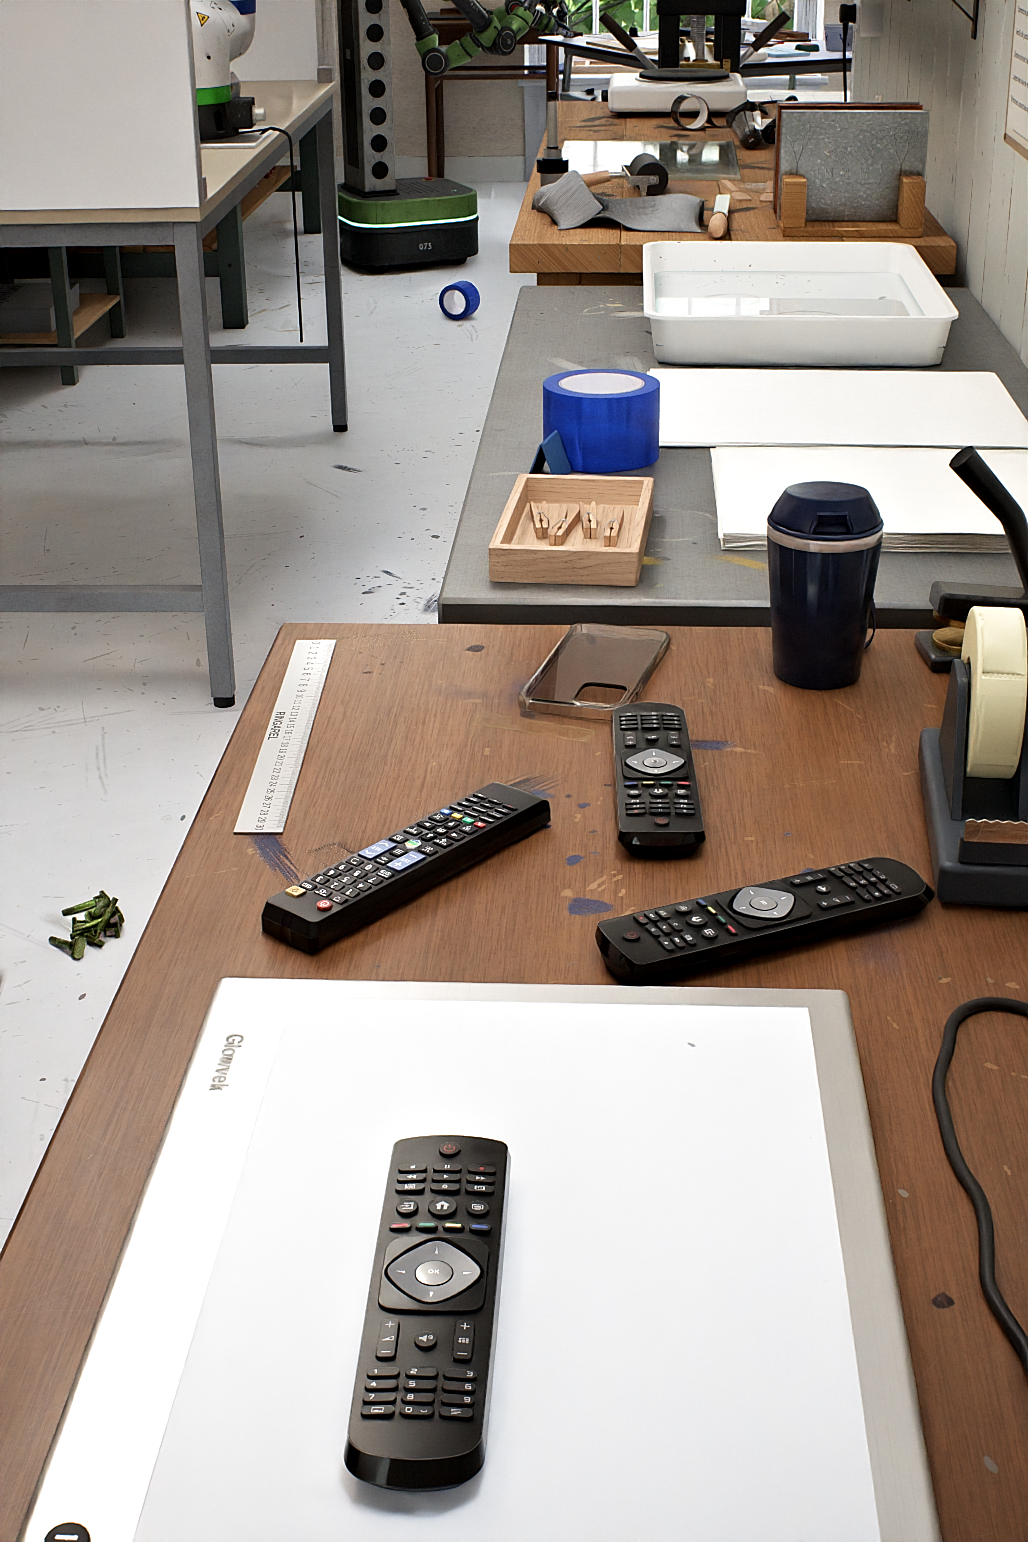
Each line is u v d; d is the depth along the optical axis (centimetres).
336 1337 75.5
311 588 403.0
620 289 259.4
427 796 123.1
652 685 138.6
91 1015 257.7
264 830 118.7
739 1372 73.5
